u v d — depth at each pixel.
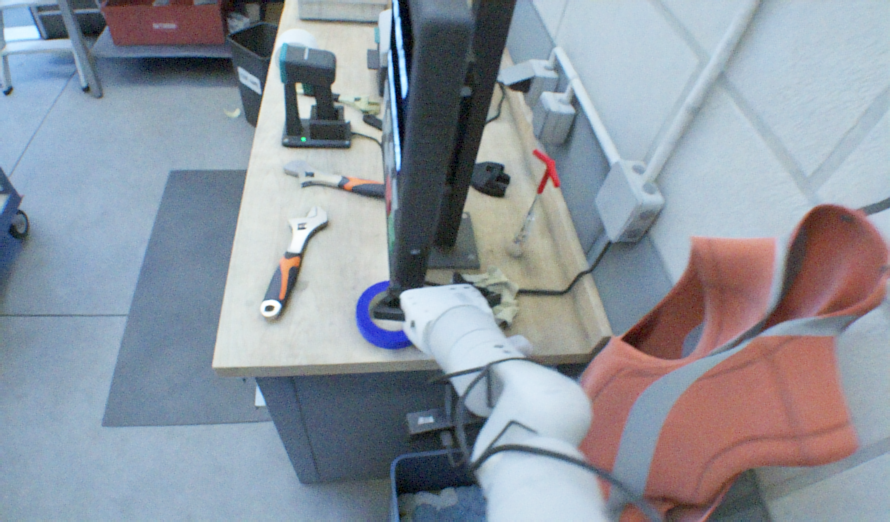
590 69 0.839
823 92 0.397
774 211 0.461
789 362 0.309
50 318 1.623
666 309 0.489
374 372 0.851
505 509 0.250
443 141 0.503
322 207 0.924
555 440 0.302
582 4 0.858
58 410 1.440
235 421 1.517
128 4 2.424
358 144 1.050
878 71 0.341
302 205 0.920
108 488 1.334
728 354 0.352
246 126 2.386
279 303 0.762
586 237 0.863
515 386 0.363
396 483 1.207
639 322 0.513
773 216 0.462
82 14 2.630
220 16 2.299
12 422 1.387
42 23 2.541
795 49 0.423
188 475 1.400
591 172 0.843
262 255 0.837
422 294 0.591
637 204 0.630
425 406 1.015
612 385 0.472
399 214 0.600
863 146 0.361
